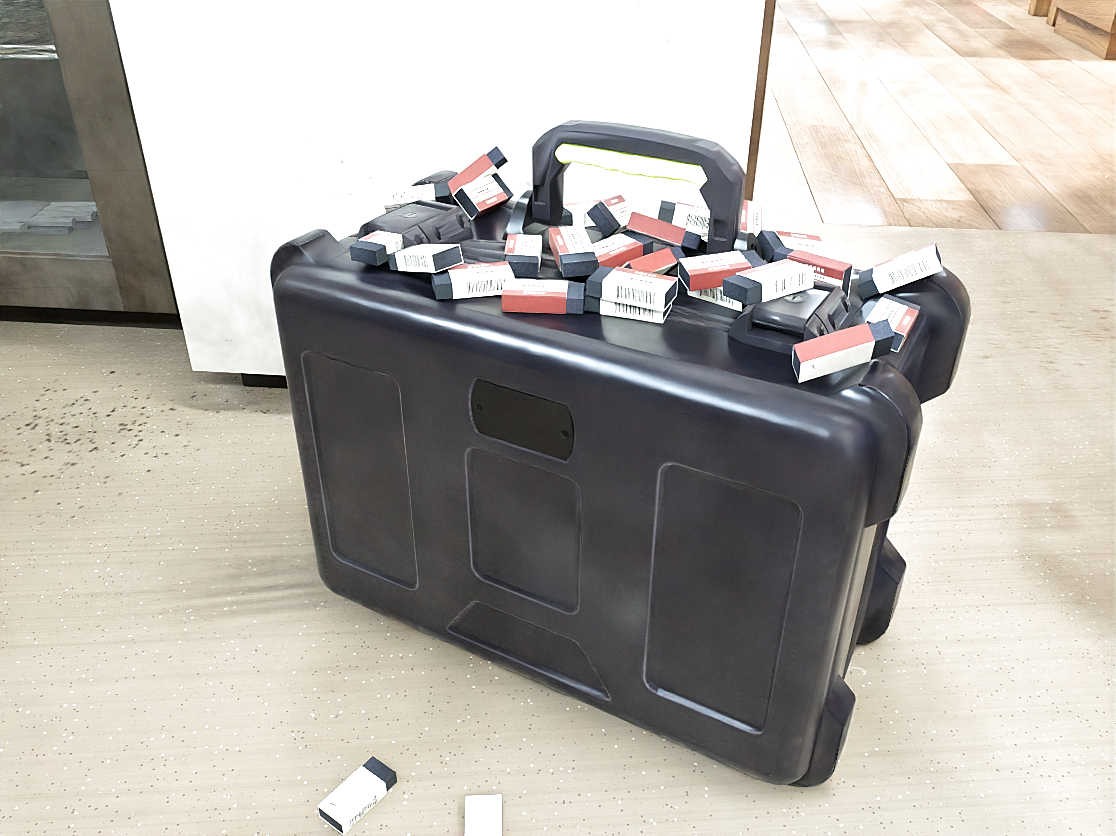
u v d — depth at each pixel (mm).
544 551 685
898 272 642
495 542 707
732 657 641
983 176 1906
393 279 674
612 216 730
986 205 1764
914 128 2200
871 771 715
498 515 691
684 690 680
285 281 690
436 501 712
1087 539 947
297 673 795
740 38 853
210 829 672
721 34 853
